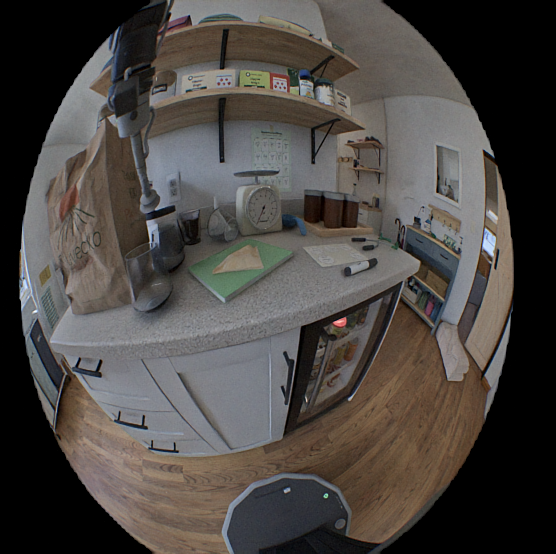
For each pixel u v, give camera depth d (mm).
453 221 790
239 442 547
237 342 242
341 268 361
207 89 311
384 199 1910
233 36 259
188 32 162
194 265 371
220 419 407
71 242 136
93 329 178
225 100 372
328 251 443
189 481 456
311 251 440
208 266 363
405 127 1097
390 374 931
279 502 318
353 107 1873
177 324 225
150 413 307
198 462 572
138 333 199
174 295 288
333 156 774
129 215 241
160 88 276
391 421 634
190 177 618
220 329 224
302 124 631
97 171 138
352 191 2589
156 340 197
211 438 448
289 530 199
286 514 268
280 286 308
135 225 271
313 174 788
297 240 523
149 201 209
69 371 522
